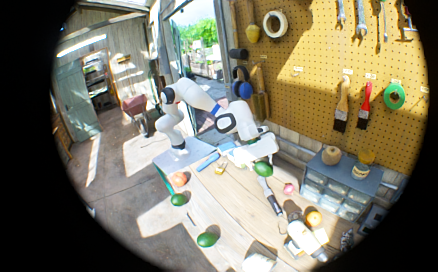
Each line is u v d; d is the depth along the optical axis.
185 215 1.377
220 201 0.694
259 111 0.870
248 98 0.940
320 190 0.585
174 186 0.793
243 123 0.714
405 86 0.328
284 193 0.691
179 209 1.449
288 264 0.349
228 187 0.776
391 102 0.372
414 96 0.303
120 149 2.540
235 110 0.734
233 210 0.638
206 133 2.906
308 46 0.597
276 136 0.939
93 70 4.220
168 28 2.203
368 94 0.431
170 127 1.121
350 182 0.443
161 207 1.454
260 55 0.824
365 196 0.416
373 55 0.401
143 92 3.874
